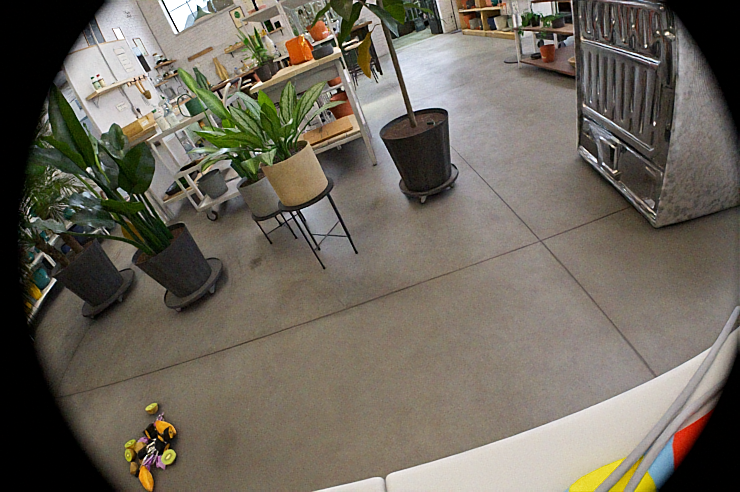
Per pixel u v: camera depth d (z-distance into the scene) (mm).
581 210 1437
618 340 941
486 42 5193
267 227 2339
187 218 3107
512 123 2379
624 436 84
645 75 1003
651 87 984
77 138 1347
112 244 3397
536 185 1692
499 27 5147
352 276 1601
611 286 1093
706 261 1013
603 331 982
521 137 2162
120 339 1839
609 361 904
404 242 1679
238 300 1755
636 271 1100
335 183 2555
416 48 6968
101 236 1444
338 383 1159
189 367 1462
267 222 2404
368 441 963
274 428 1091
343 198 2304
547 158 1860
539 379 942
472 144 2311
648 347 888
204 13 4753
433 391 1025
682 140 944
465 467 94
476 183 1894
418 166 1754
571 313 1072
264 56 2107
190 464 1059
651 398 89
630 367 867
